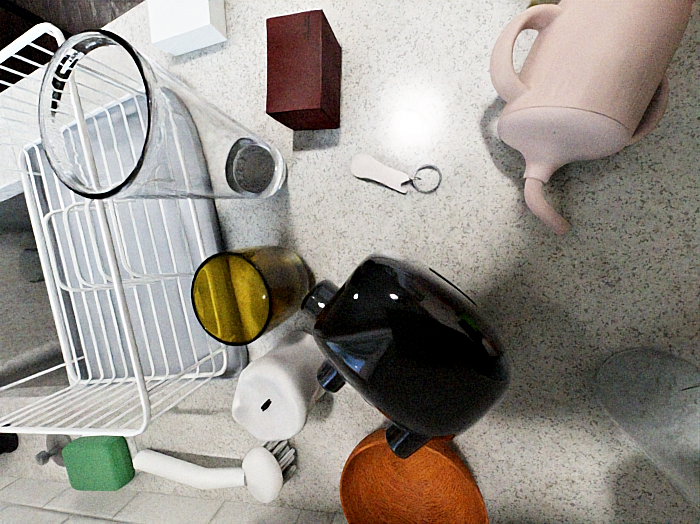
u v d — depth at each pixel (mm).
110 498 375
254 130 280
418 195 239
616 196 199
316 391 235
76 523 345
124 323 201
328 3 247
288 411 210
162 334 338
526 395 227
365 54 242
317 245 270
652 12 130
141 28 310
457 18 219
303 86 209
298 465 298
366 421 271
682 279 192
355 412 273
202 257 282
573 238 209
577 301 211
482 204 225
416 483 252
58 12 1608
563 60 146
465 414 162
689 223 189
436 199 235
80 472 365
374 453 254
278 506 311
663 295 196
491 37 213
